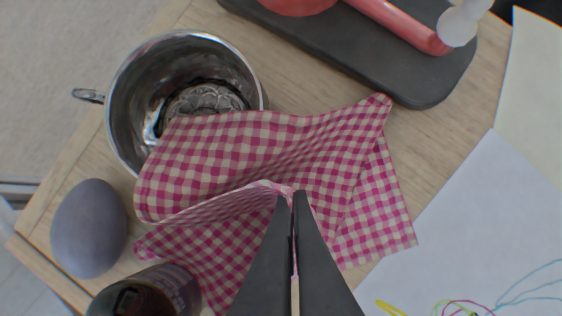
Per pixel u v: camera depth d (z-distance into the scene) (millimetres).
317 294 116
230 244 352
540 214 347
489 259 345
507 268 344
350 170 344
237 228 352
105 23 1285
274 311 111
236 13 375
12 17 1301
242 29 373
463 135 357
